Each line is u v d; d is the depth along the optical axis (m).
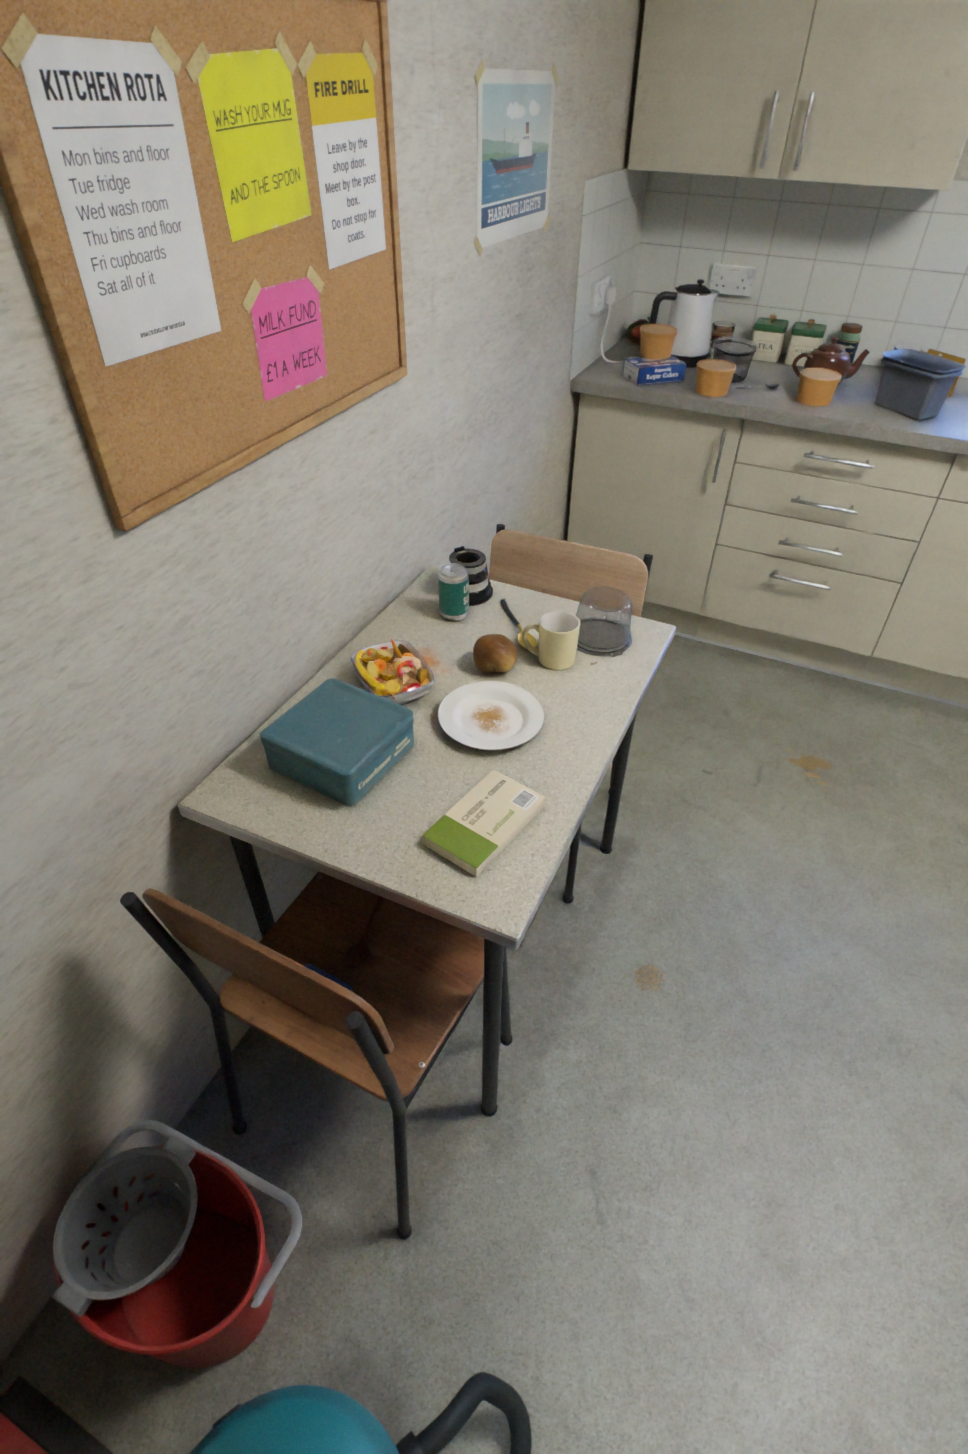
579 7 1.800
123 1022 1.341
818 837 2.229
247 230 1.066
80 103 0.813
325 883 1.522
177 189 0.948
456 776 1.339
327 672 1.556
